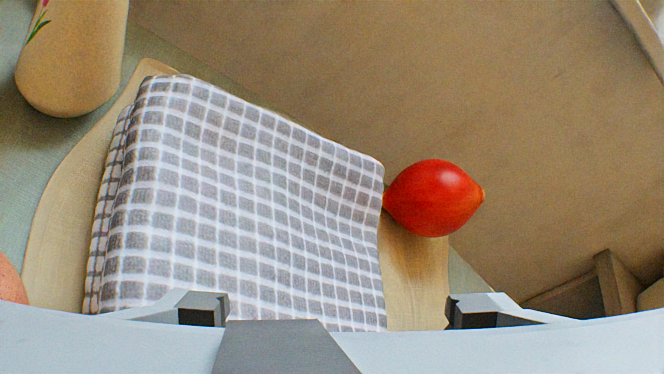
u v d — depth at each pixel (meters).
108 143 0.291
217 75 0.393
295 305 0.245
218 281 0.218
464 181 0.418
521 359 0.059
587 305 0.988
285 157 0.289
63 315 0.070
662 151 0.653
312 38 0.569
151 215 0.214
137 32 0.354
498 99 0.617
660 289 0.795
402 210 0.422
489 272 0.930
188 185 0.232
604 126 0.631
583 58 0.552
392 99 0.631
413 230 0.429
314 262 0.269
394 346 0.065
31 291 0.214
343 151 0.318
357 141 0.691
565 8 0.503
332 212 0.306
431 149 0.693
